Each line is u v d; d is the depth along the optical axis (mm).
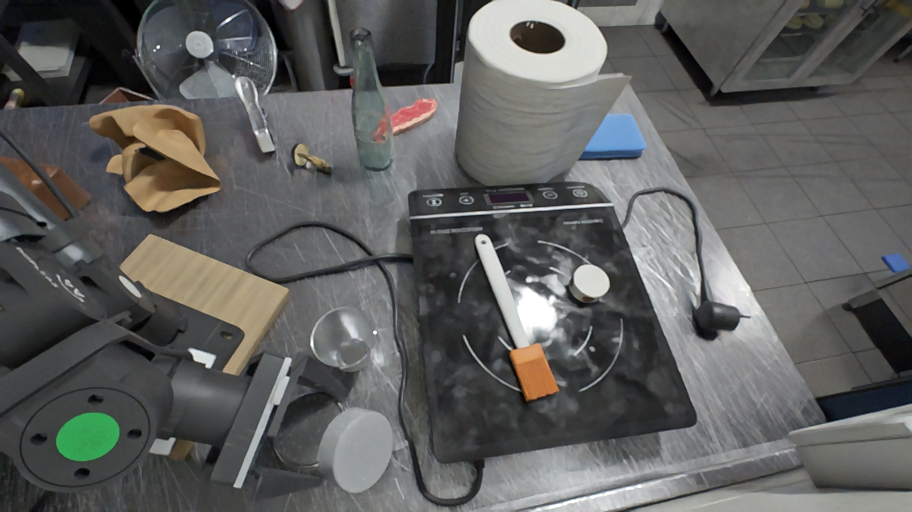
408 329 511
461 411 408
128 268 504
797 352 1470
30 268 246
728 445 472
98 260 350
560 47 520
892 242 1760
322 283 532
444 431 398
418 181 629
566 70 471
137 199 545
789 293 1591
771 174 1908
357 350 491
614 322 469
